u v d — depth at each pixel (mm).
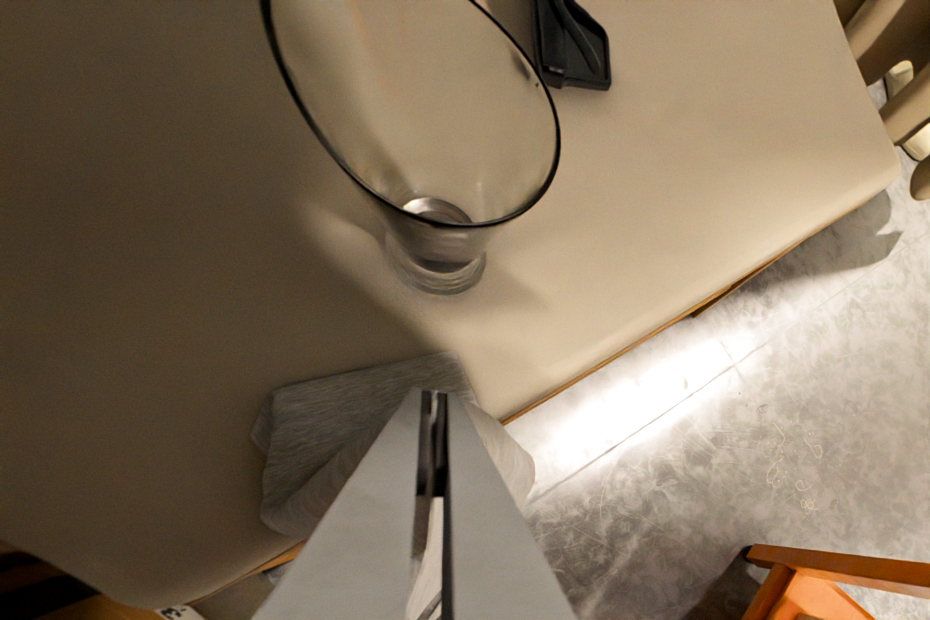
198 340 309
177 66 318
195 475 306
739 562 959
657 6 431
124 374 299
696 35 445
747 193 460
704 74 447
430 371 350
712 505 941
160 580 300
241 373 315
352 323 338
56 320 295
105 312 299
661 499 902
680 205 433
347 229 339
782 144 476
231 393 313
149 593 300
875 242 1115
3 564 523
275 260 324
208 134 318
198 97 319
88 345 296
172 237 309
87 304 298
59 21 308
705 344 947
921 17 783
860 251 1098
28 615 471
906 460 1130
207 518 307
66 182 301
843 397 1068
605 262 406
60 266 297
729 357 966
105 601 483
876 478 1096
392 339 347
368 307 342
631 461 883
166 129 313
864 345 1094
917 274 1161
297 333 326
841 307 1073
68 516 292
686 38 441
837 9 851
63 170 301
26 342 292
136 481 298
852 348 1082
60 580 474
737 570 957
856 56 828
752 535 973
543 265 387
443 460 106
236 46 327
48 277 295
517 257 380
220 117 321
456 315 363
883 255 1123
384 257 346
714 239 445
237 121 323
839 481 1057
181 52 319
